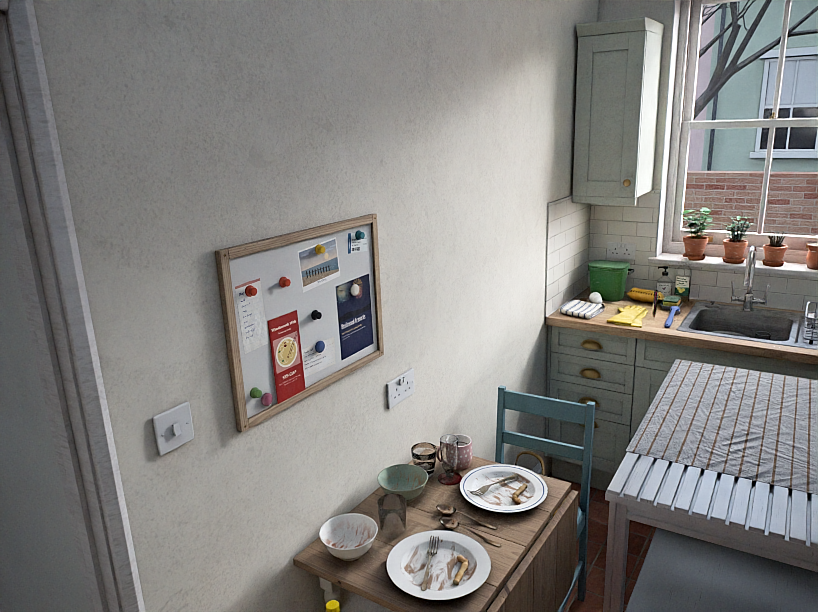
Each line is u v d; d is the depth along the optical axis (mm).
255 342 1460
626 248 3345
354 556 1613
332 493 1798
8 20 957
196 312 1324
